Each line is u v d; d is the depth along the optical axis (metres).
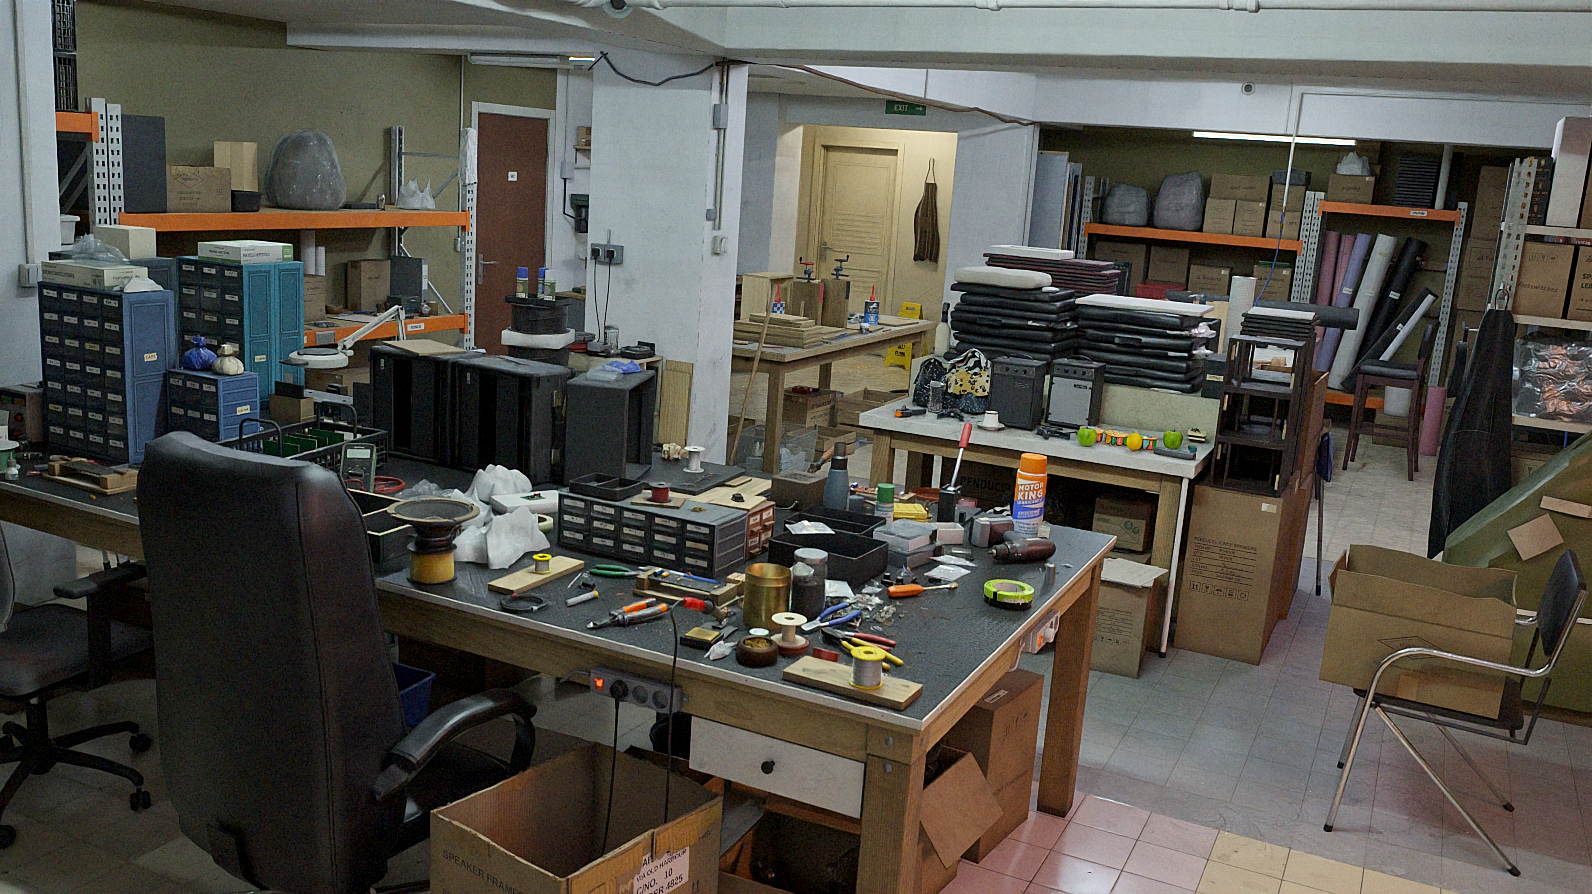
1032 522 3.607
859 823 3.192
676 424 6.432
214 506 2.442
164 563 2.584
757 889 2.821
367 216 7.188
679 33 5.735
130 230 4.361
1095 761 4.287
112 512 3.373
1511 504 4.833
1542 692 3.600
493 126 8.953
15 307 4.753
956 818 3.254
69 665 3.403
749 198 11.571
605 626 2.796
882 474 5.739
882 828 2.527
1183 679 5.058
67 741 3.660
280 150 7.030
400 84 8.115
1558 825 4.042
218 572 2.480
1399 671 3.792
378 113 7.988
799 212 13.297
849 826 3.016
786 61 6.140
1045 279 6.150
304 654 2.461
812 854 3.169
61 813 3.522
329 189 7.123
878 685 2.522
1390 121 9.357
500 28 6.636
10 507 3.624
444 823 2.557
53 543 5.033
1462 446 5.248
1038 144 11.953
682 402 6.404
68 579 5.114
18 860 3.284
